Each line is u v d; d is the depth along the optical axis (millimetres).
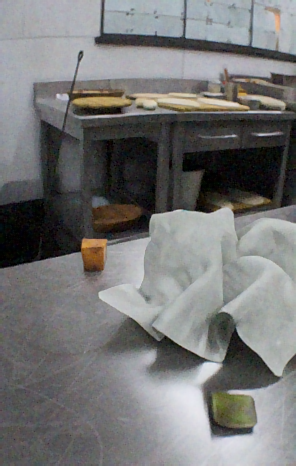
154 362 330
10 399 279
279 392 295
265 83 2347
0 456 227
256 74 2688
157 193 1803
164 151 1706
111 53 2118
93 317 385
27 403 277
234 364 328
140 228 1883
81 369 318
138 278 454
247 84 2369
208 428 264
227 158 2656
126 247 521
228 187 2421
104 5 1967
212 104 1795
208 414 277
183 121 1694
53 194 2259
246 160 2495
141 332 367
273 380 308
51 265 471
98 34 2032
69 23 1924
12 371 308
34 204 1920
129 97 2017
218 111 1752
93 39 2031
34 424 259
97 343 350
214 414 262
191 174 1930
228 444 249
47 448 240
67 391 294
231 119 1802
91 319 382
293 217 636
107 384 304
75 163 2289
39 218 1963
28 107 2015
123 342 353
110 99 1631
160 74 2325
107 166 2402
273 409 278
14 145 2060
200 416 275
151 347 348
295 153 2122
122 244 528
